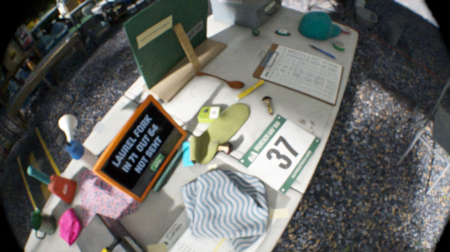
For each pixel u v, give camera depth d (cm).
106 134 70.2
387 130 134.5
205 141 63.0
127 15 282.6
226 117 65.6
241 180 56.2
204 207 50.9
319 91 67.4
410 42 190.7
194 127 66.7
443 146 74.7
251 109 67.6
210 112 66.2
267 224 49.5
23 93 169.6
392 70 165.7
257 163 58.1
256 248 46.7
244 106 67.6
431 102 140.5
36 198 138.1
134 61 211.3
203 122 66.3
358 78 162.6
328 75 70.7
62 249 48.4
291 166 56.0
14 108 162.4
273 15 96.2
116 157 47.7
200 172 59.0
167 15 57.3
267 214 49.0
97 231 42.3
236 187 53.4
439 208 92.5
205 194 52.6
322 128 61.1
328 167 128.7
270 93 70.0
